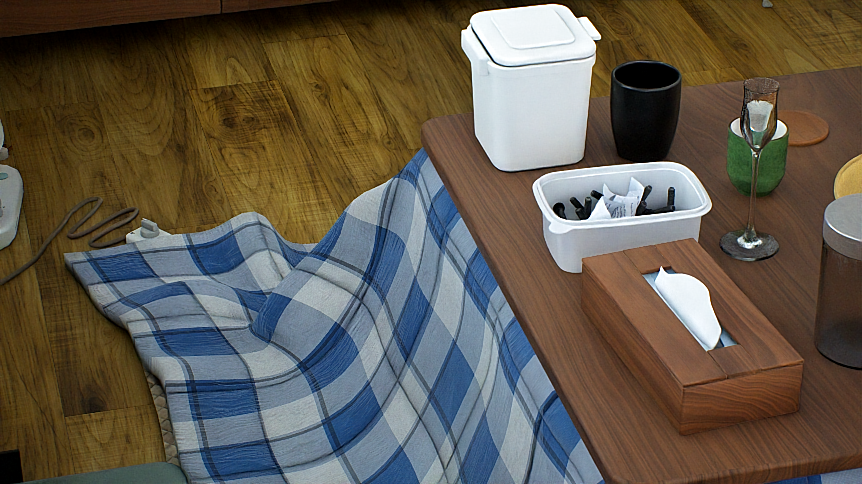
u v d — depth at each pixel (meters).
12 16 3.688
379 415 2.714
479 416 2.475
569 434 2.224
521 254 2.462
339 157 3.496
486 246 2.480
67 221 3.324
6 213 3.265
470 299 2.532
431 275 2.656
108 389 2.931
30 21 3.700
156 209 3.354
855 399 2.211
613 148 2.680
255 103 3.664
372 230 2.838
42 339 3.039
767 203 2.560
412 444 2.629
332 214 3.337
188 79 3.745
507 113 2.581
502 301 2.444
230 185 3.419
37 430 2.851
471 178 2.616
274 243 3.104
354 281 2.876
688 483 2.099
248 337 2.962
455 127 2.730
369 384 2.763
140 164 3.481
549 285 2.404
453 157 2.662
